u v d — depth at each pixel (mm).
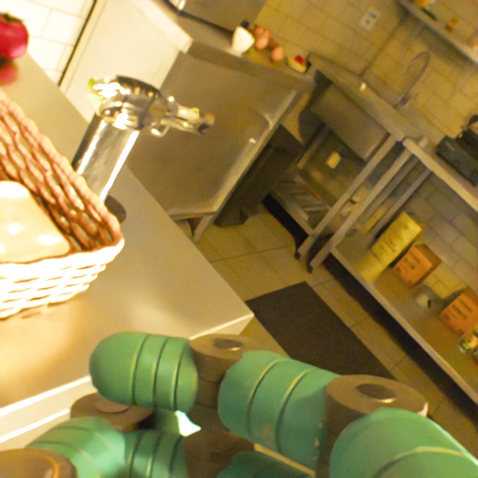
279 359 161
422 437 116
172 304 526
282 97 2024
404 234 2924
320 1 2373
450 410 2687
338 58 2877
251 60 1624
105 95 455
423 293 2855
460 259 3081
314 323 2498
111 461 165
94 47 1594
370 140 2672
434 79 2999
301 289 2667
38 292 395
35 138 476
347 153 3354
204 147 1875
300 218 2842
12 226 425
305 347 2299
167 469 170
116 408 189
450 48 2926
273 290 2507
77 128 670
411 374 2720
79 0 1550
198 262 611
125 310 480
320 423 138
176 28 1398
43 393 368
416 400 139
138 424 183
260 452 176
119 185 630
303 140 3361
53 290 407
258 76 1709
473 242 3027
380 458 112
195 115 540
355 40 2853
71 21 1586
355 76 3032
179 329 505
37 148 479
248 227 2840
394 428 120
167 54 1443
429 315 2865
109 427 176
